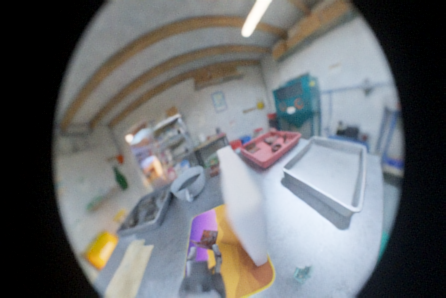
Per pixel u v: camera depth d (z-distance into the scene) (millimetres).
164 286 80
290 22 726
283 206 190
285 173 257
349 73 431
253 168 404
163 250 161
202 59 1429
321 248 73
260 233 56
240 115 2320
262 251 73
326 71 745
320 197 139
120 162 1324
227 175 81
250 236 53
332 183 147
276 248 118
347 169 137
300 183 200
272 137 602
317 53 729
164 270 112
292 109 1341
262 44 1373
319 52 691
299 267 72
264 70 2075
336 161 185
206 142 1726
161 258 139
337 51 442
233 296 69
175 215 289
